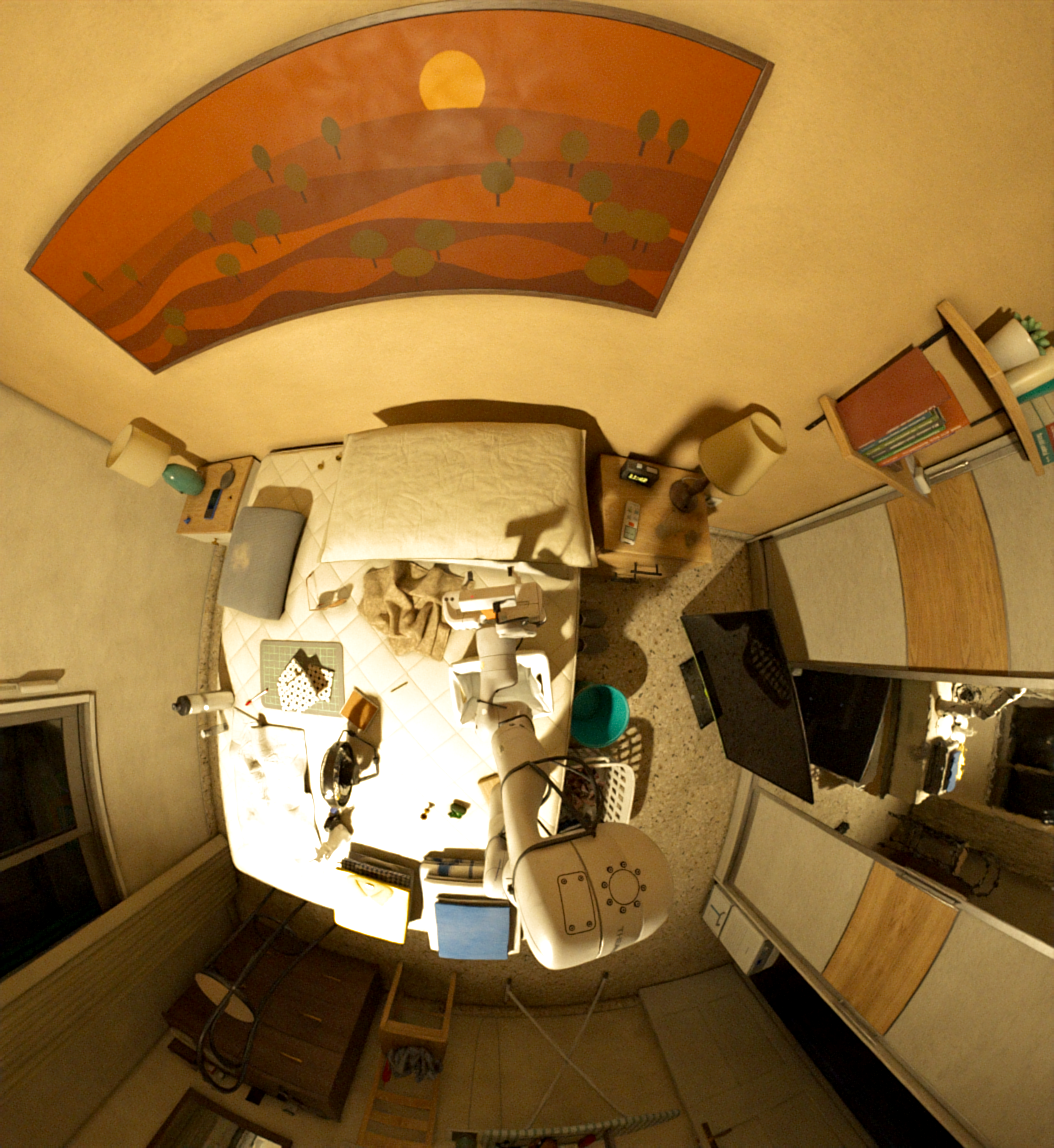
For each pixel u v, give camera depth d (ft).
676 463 2.827
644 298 1.092
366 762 2.240
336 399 2.177
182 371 1.377
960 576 1.020
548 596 2.495
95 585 1.973
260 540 2.279
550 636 2.440
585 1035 2.095
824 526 2.900
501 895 1.079
